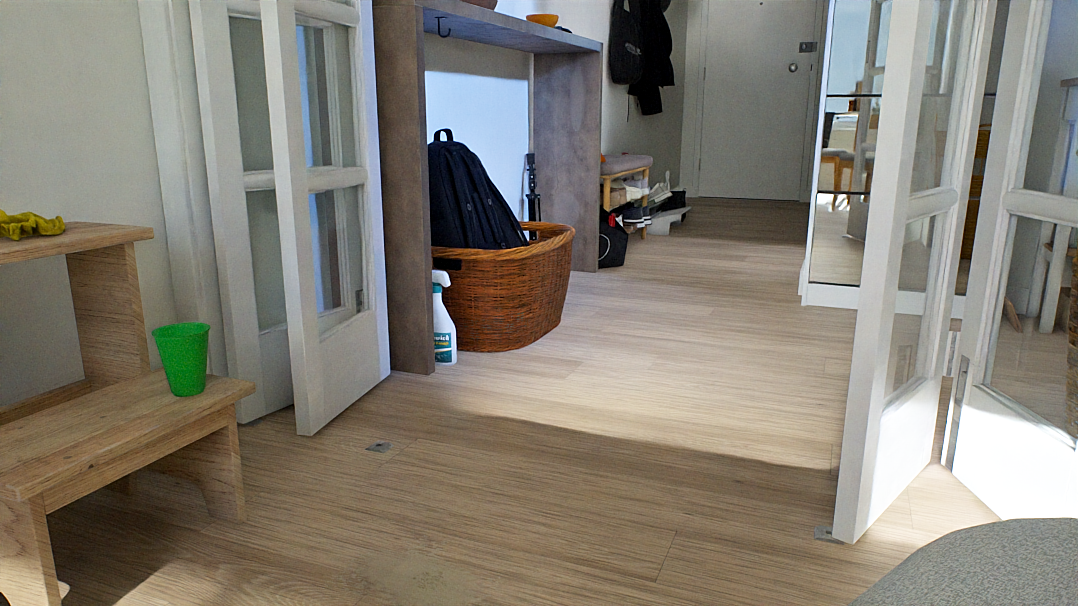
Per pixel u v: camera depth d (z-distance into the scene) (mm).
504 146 3084
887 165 1060
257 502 1352
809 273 2802
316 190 1581
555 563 1170
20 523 949
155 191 1542
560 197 3300
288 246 1502
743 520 1296
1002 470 1278
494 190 2452
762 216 5192
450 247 2154
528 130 3298
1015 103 1252
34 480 911
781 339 2343
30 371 1336
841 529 1209
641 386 1934
